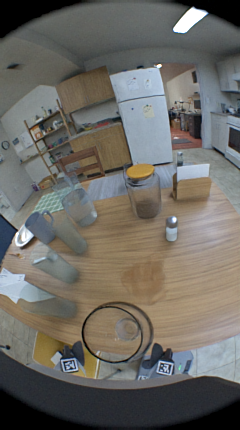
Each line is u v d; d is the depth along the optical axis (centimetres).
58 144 234.4
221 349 39.5
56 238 48.1
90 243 42.6
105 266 35.4
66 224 52.7
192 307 22.3
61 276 35.4
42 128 202.0
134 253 36.4
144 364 40.1
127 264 34.5
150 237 39.0
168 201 48.1
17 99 136.3
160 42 76.1
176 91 390.8
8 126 184.5
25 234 54.8
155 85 120.2
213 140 219.6
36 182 316.7
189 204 44.4
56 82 130.4
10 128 190.2
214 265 27.5
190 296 24.3
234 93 128.1
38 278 35.9
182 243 34.8
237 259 26.1
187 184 41.4
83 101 162.7
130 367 47.3
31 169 285.0
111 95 158.3
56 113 179.5
